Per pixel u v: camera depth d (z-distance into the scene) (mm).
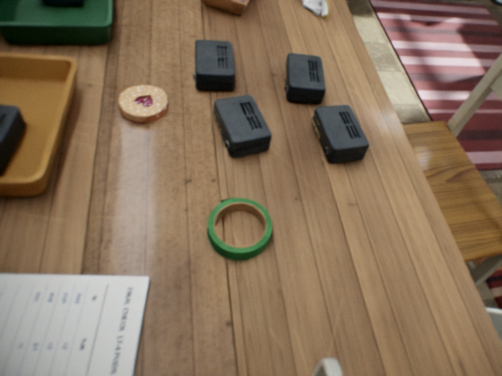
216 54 716
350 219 604
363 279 550
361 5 2460
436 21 2499
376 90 799
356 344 496
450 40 2394
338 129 659
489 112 2044
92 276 478
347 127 668
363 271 557
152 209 554
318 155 669
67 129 607
